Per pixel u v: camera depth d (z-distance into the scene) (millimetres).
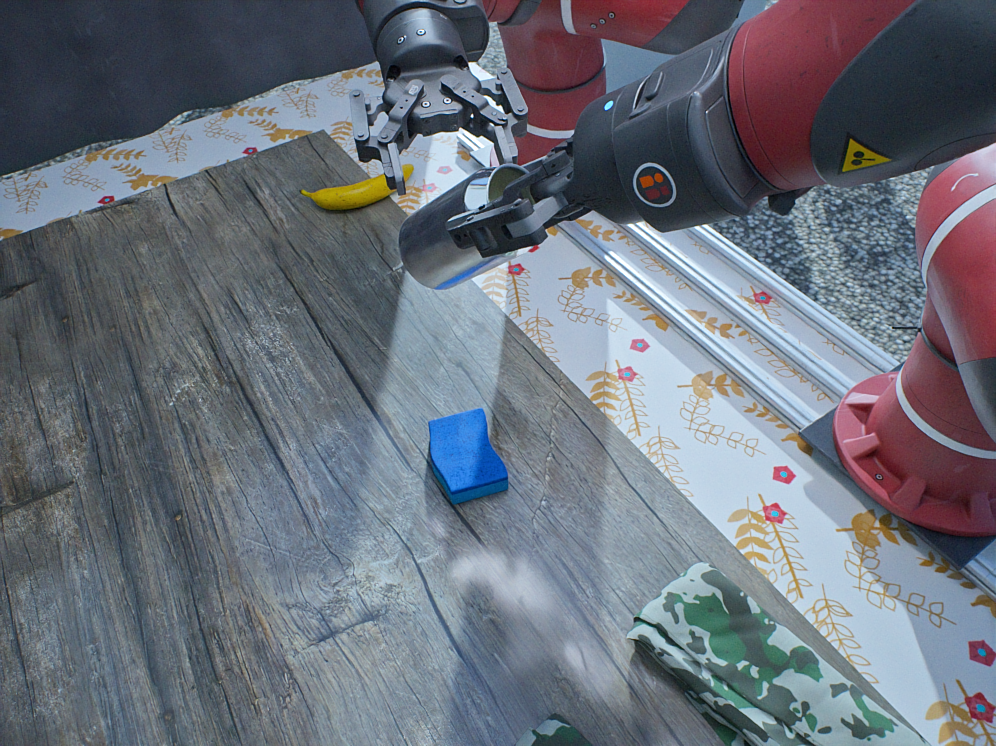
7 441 865
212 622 719
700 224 363
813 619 714
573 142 416
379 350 950
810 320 964
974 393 485
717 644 686
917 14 270
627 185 362
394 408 888
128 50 1202
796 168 336
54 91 1196
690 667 671
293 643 705
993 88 270
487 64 3280
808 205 2584
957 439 700
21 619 724
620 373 921
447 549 766
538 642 702
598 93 1049
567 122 1054
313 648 701
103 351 957
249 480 825
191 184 1194
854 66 290
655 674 681
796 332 962
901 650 693
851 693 650
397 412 884
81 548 773
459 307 1000
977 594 727
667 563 752
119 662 696
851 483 812
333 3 1339
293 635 710
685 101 328
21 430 875
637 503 798
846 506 794
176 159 1243
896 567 747
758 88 324
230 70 1319
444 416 879
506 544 769
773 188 359
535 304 1003
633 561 754
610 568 750
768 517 786
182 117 3028
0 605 734
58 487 823
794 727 641
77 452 853
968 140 292
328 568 754
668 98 350
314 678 683
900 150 302
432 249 543
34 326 988
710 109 328
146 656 699
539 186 443
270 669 689
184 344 962
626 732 649
